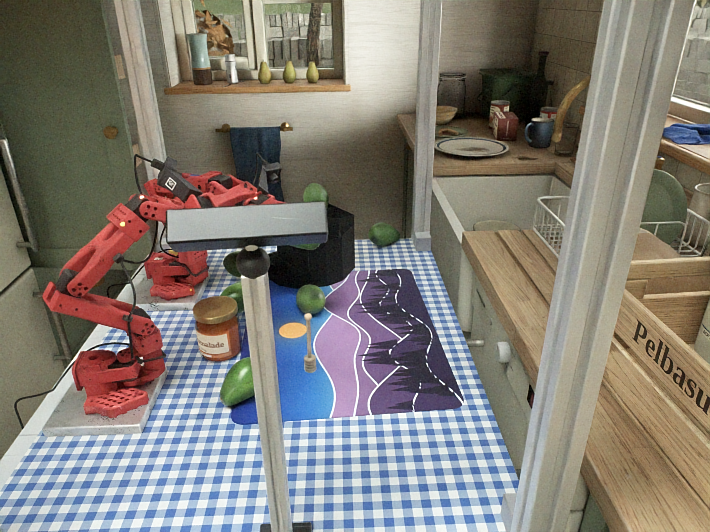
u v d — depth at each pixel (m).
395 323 1.029
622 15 0.342
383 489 0.687
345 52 2.443
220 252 1.328
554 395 0.470
